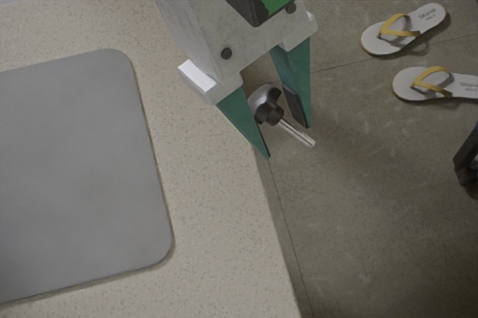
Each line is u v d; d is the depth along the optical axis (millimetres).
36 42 903
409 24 1756
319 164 1650
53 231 821
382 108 1696
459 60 1737
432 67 1688
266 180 1638
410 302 1548
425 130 1678
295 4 423
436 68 1689
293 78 476
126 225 823
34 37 905
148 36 906
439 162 1652
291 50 459
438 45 1751
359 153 1659
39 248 814
